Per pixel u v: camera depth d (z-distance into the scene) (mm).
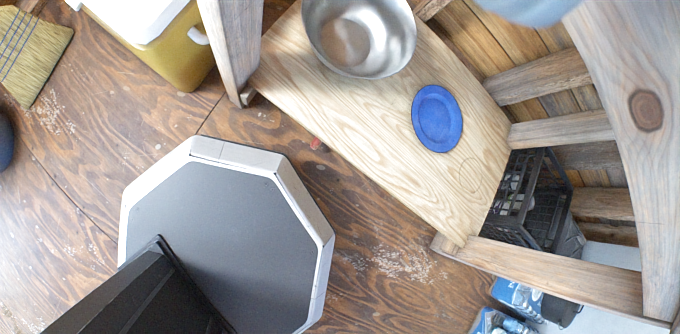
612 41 69
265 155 524
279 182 488
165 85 611
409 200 696
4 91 347
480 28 788
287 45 589
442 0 635
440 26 894
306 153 758
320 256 511
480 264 668
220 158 454
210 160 442
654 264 142
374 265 826
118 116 556
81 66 496
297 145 750
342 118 635
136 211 383
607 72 81
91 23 499
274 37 578
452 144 737
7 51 250
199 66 564
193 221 425
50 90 448
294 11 596
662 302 167
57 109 464
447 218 743
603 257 911
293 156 745
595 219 1171
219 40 321
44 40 365
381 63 634
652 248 132
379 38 651
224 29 284
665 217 102
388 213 848
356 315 798
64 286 448
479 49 871
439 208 733
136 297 244
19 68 313
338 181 791
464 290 971
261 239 471
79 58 491
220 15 251
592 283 367
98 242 517
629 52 66
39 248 417
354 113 646
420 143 714
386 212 846
